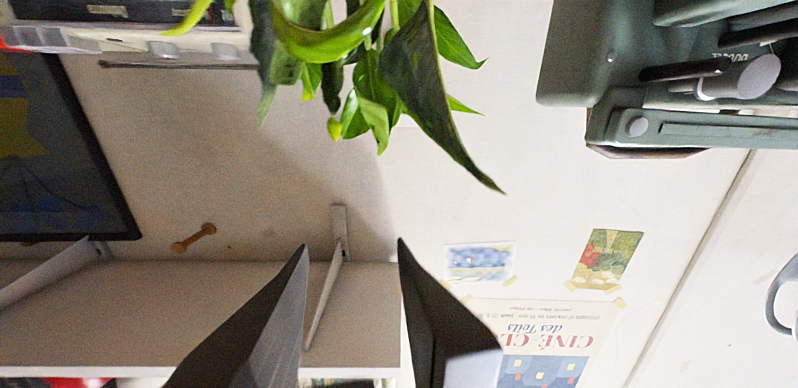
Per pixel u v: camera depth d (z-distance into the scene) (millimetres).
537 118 398
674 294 531
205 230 454
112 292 397
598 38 183
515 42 358
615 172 432
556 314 555
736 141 192
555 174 433
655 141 189
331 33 92
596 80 190
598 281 520
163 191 442
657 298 540
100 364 288
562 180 437
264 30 131
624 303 543
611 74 187
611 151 255
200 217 461
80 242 449
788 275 241
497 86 380
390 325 344
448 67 370
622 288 529
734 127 186
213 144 411
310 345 314
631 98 187
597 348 596
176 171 428
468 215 462
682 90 185
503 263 502
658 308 551
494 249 489
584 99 199
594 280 519
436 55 111
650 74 180
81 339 318
